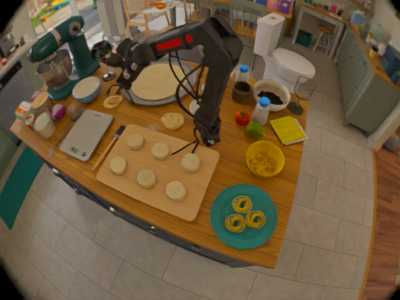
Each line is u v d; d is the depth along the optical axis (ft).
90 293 3.681
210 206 2.102
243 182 2.250
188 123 2.639
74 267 3.983
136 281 4.033
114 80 3.077
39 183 5.103
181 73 3.101
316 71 8.381
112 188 2.113
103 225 4.693
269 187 2.225
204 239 1.922
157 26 10.011
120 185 2.105
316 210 5.074
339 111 7.100
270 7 6.315
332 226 4.810
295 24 9.627
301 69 5.925
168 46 1.602
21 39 4.214
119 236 4.588
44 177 5.229
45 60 2.327
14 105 4.862
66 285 3.658
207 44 1.358
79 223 4.641
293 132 2.560
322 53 9.440
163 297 3.878
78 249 4.264
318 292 3.858
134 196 2.052
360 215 4.927
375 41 5.440
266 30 5.462
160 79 3.018
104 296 3.705
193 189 2.123
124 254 4.361
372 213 4.929
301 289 3.957
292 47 9.358
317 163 5.846
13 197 4.687
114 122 2.623
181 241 3.177
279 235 1.945
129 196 2.072
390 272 3.758
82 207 4.884
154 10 6.252
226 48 1.369
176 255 4.453
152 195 2.069
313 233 4.738
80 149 2.321
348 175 5.642
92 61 3.164
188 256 4.454
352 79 6.287
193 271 4.266
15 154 5.573
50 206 4.773
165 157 2.247
